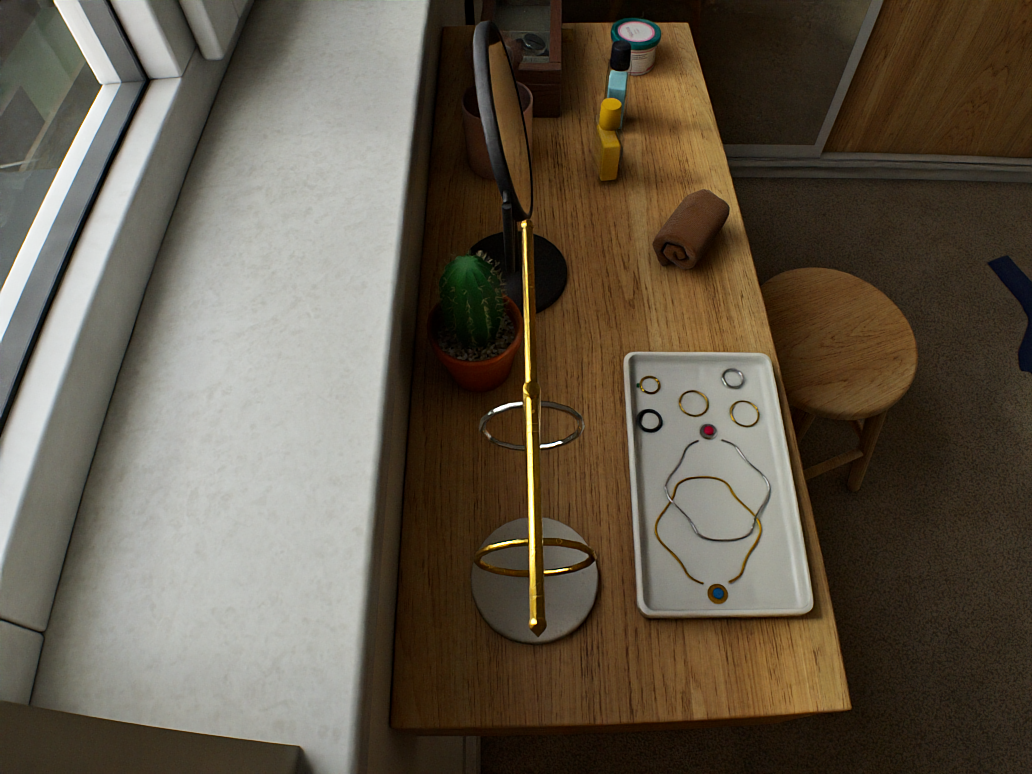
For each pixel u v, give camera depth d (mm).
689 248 714
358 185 524
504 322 651
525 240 345
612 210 807
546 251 763
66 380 383
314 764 322
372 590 374
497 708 535
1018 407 1517
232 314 463
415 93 583
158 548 379
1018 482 1422
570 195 821
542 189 826
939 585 1314
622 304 737
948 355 1593
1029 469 1437
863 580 1325
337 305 465
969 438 1479
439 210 811
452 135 880
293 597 365
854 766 1152
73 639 352
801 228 1803
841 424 1504
